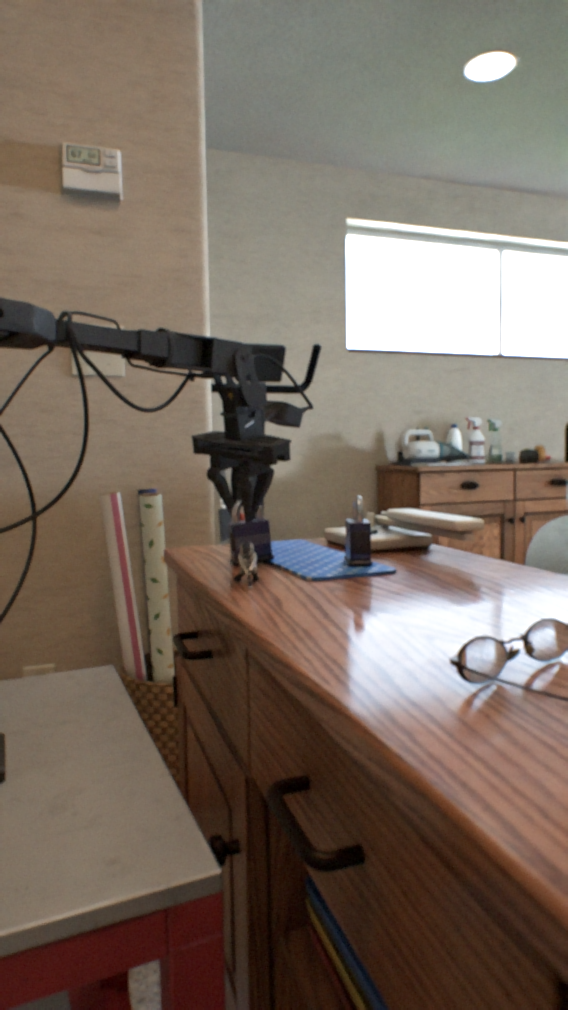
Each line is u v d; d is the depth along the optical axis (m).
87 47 1.365
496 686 0.396
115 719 0.691
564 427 3.804
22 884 0.425
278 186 3.152
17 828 0.490
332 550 0.939
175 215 1.447
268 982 0.651
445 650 0.470
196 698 0.857
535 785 0.278
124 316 1.425
